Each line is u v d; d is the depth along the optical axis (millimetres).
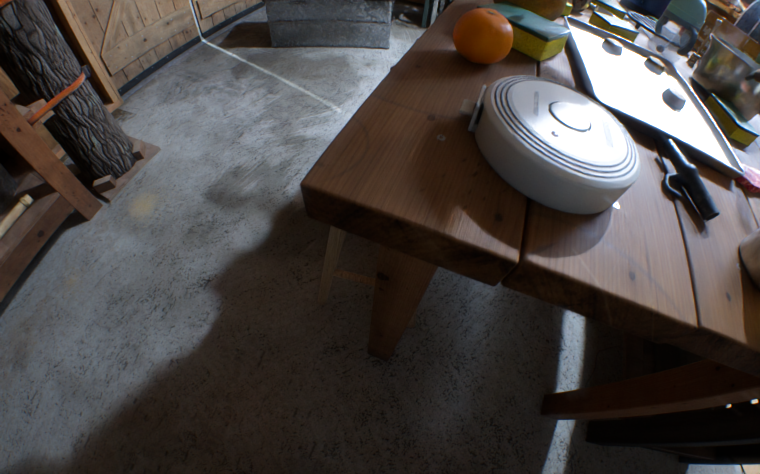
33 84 640
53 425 594
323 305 900
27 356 680
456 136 210
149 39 1446
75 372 692
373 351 768
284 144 1259
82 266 882
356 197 174
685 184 202
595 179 155
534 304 943
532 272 163
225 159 1196
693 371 350
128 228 985
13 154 892
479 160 198
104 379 700
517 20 291
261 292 905
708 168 235
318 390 769
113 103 1357
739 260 172
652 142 242
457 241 164
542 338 882
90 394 669
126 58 1364
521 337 882
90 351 735
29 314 755
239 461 648
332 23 1643
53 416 607
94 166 983
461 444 713
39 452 540
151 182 1109
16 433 546
